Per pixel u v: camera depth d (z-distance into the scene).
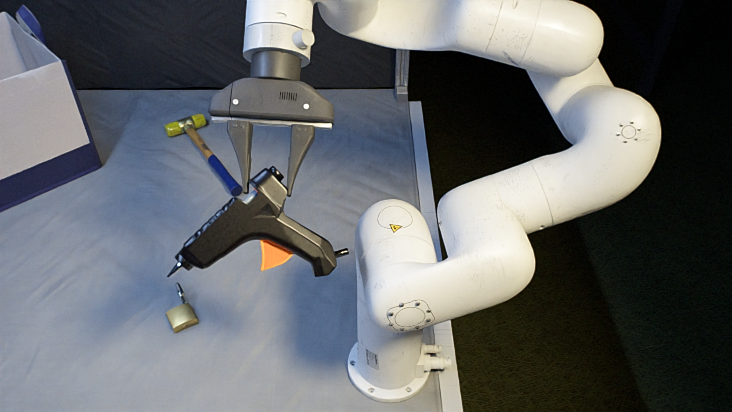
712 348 2.152
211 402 0.970
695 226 2.577
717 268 2.413
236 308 1.101
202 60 1.567
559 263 2.429
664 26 2.970
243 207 0.711
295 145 0.726
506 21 0.721
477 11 0.720
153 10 1.477
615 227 2.572
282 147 1.433
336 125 1.495
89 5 1.471
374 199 1.306
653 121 0.716
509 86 3.340
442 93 3.292
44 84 1.214
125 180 1.349
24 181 1.283
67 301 1.113
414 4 0.817
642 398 2.014
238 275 1.155
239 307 1.102
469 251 0.724
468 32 0.731
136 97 1.580
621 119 0.719
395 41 0.820
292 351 1.036
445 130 3.056
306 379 0.999
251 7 0.730
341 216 1.269
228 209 0.708
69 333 1.063
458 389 0.989
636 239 2.523
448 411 0.962
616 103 0.729
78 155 1.333
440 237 2.530
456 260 0.721
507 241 0.724
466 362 2.108
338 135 1.467
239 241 0.713
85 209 1.284
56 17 1.483
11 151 1.236
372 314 0.755
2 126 1.201
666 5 2.941
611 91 0.753
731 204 2.673
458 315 0.766
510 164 2.867
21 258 1.187
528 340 2.172
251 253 1.195
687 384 2.052
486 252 0.717
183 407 0.964
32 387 0.990
